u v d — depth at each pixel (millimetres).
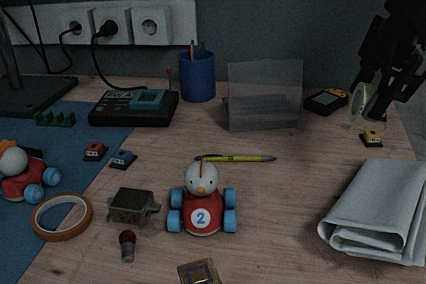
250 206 515
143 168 599
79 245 458
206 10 806
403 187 436
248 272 418
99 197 539
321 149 631
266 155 621
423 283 387
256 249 448
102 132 700
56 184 559
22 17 902
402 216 373
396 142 643
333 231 424
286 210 505
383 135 664
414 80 356
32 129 722
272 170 585
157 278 414
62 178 578
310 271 415
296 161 603
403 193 420
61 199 522
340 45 781
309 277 408
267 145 647
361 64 453
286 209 507
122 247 436
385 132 673
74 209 517
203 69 757
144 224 482
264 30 803
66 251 449
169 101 743
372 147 631
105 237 470
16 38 943
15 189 511
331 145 641
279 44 813
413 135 2101
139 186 560
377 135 628
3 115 774
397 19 390
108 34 796
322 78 834
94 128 715
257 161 605
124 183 567
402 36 374
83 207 521
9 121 757
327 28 768
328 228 424
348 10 736
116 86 895
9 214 505
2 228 480
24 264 427
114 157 597
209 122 724
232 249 449
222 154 627
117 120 704
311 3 746
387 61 384
